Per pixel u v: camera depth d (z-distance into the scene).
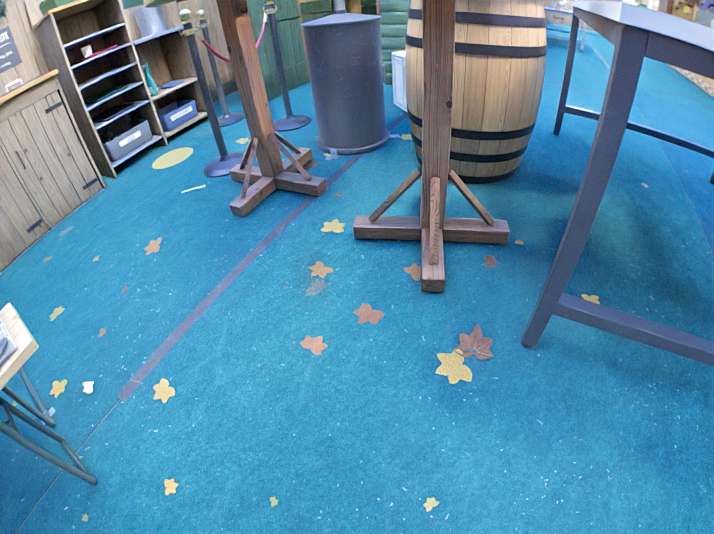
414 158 1.893
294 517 0.702
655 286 1.080
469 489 0.716
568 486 0.675
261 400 0.936
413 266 1.271
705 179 1.647
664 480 0.615
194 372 1.013
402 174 1.768
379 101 1.862
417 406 0.890
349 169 1.853
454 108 1.372
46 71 1.760
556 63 3.976
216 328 1.137
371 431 0.851
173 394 0.957
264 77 2.872
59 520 0.641
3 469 0.722
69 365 1.044
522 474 0.721
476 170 1.581
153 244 1.534
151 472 0.778
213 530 0.675
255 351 1.060
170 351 1.077
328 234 1.452
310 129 2.358
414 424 0.854
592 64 4.161
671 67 5.204
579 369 0.900
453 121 1.419
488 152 1.488
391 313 1.127
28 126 1.472
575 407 0.820
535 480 0.704
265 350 1.060
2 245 1.519
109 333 1.149
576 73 3.571
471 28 1.124
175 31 2.334
